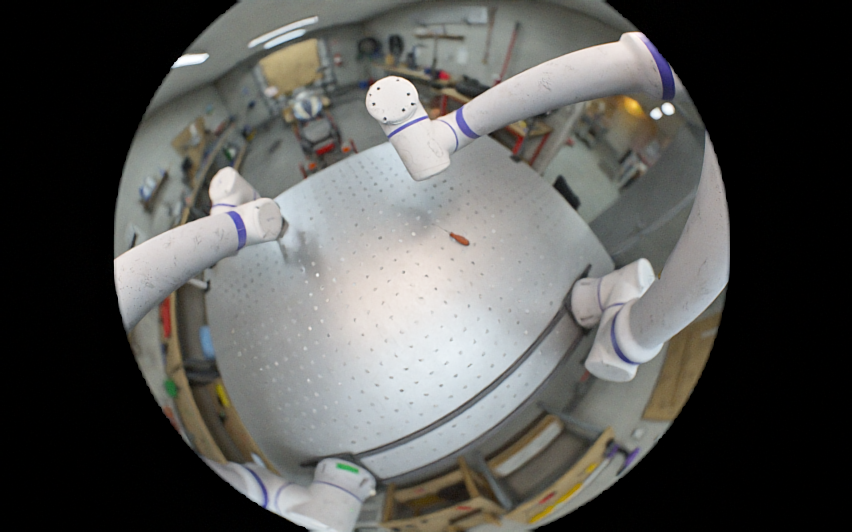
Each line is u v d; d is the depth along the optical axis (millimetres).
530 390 371
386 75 2434
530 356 423
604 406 507
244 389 293
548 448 539
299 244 567
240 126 2656
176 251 78
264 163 2228
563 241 609
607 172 2652
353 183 699
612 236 921
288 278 509
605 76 68
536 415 883
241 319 419
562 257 576
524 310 490
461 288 522
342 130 2527
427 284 525
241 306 441
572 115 1107
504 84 205
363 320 470
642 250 976
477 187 712
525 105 204
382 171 733
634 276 243
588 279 460
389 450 272
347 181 710
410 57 1763
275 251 554
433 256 565
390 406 360
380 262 550
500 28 869
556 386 996
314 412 321
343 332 450
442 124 328
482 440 289
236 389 279
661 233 680
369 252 564
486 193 695
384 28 1972
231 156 1972
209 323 372
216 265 498
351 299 495
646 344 105
